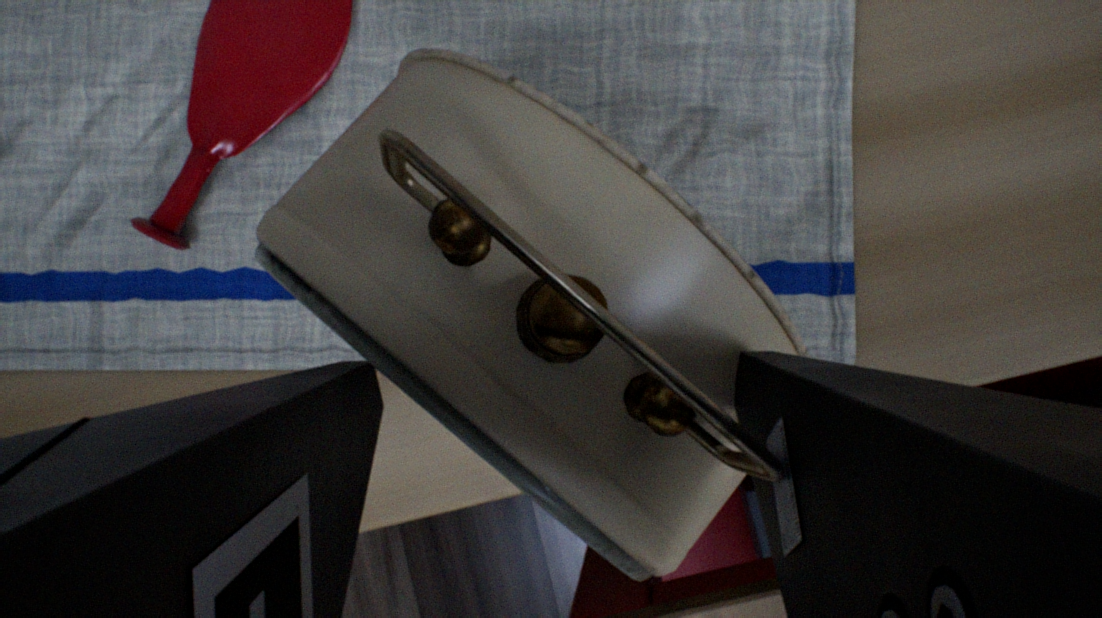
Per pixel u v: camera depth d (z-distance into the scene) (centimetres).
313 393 9.9
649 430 13.0
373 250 12.8
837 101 27.5
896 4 27.5
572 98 28.4
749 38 27.9
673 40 28.1
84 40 30.4
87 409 30.0
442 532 109.2
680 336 12.9
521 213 12.7
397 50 29.2
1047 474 5.1
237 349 29.3
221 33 28.8
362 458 12.3
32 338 30.2
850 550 8.4
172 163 29.9
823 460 9.2
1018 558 5.3
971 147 27.1
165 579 6.1
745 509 88.0
